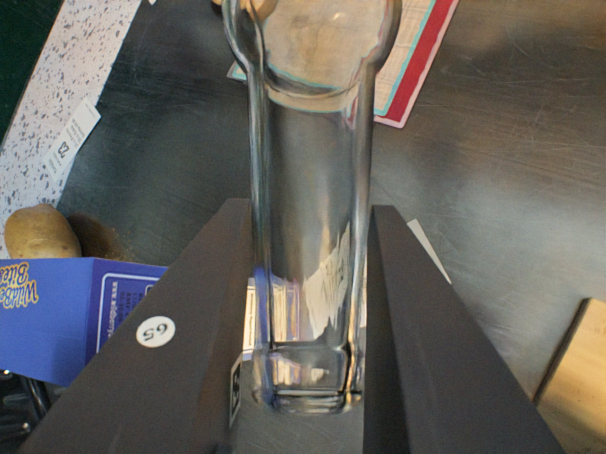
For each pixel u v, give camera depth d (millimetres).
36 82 607
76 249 457
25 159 580
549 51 296
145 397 54
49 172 544
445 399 55
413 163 328
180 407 53
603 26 281
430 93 332
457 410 54
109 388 55
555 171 282
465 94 319
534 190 286
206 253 78
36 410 816
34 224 438
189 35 469
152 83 482
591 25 284
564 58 290
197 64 454
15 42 1423
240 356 87
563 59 290
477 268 294
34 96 601
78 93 547
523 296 278
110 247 464
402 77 341
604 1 282
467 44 325
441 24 334
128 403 53
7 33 1386
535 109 294
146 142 467
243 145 405
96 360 58
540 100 293
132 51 511
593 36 283
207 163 421
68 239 452
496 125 305
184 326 64
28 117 598
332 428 320
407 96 336
